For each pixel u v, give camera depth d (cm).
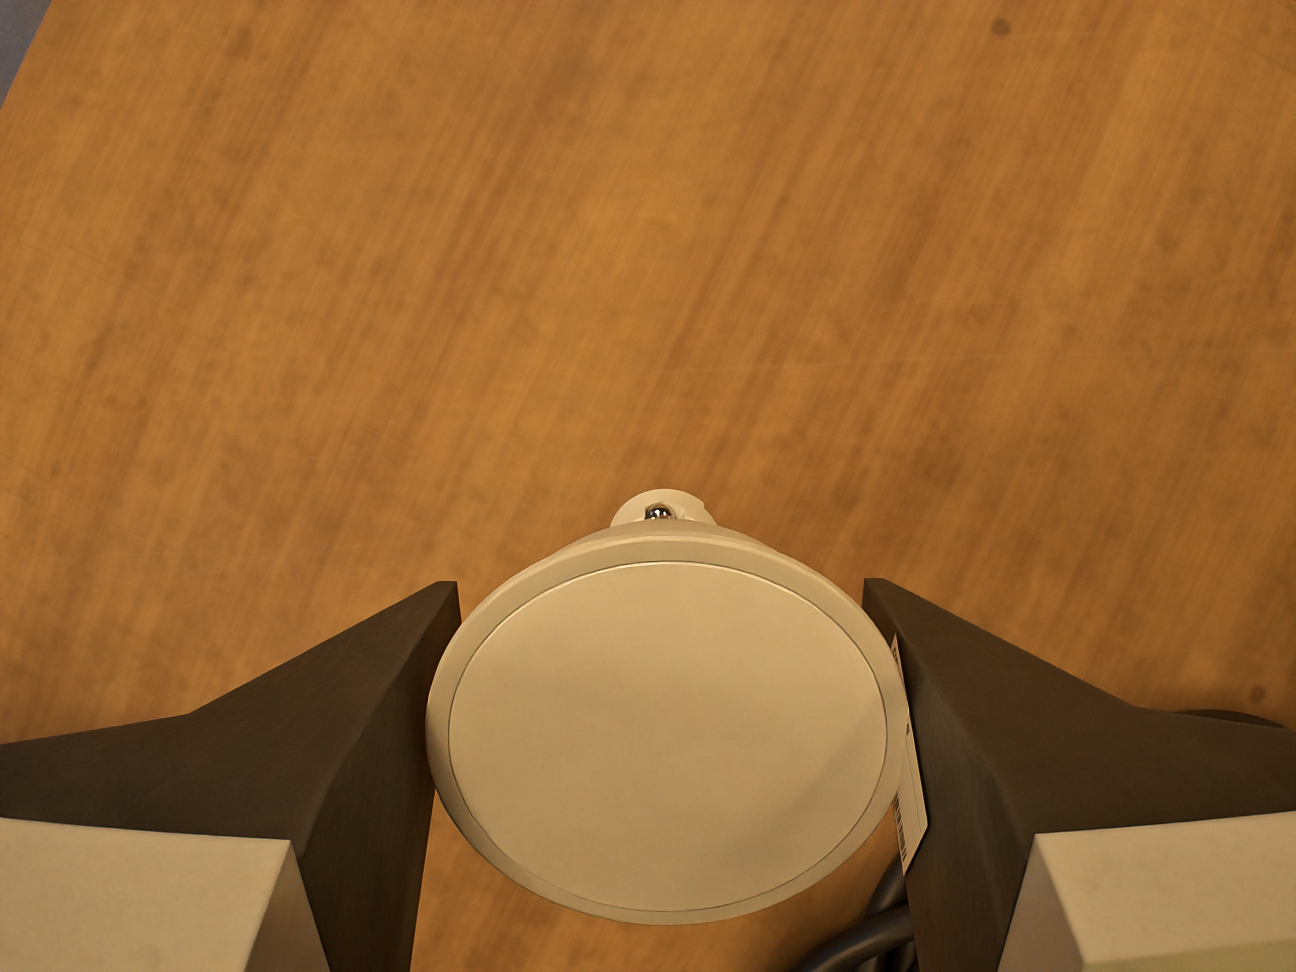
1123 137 21.3
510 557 21.4
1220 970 6.0
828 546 21.5
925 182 21.2
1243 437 21.6
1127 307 21.4
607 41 21.0
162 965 5.7
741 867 11.2
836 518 21.5
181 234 21.0
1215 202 21.3
